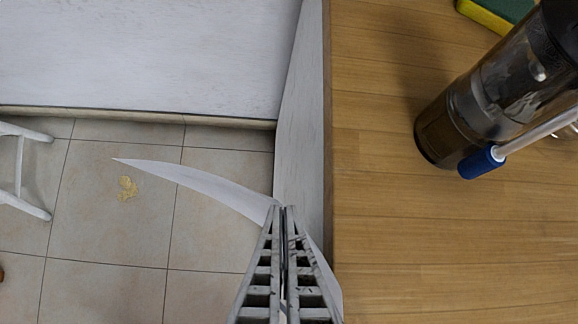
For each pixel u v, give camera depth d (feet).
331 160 1.013
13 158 3.734
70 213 3.631
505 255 0.970
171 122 4.071
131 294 3.451
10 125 3.134
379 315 0.879
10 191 3.610
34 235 3.501
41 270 3.395
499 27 1.222
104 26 2.420
